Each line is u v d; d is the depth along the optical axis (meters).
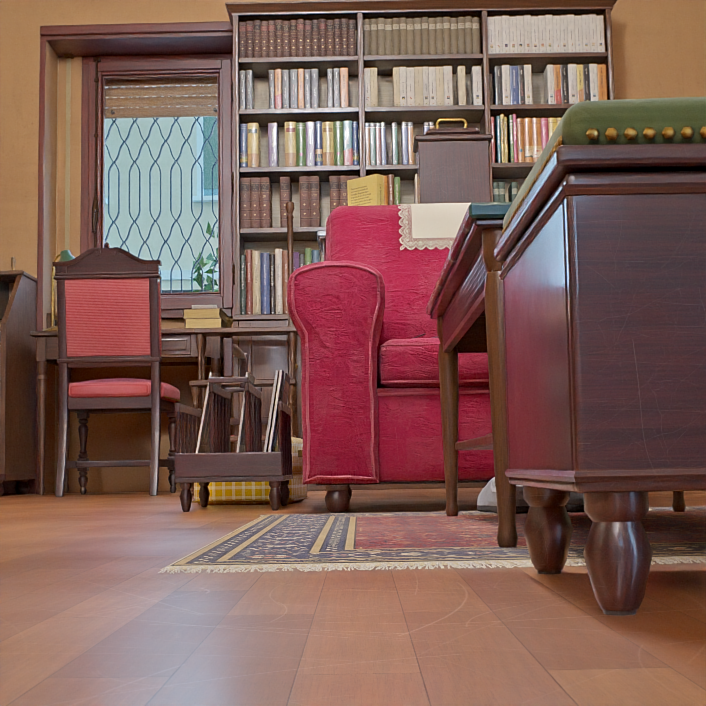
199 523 2.416
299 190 5.796
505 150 5.585
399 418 2.811
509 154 5.632
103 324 5.023
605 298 0.863
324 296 2.807
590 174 0.872
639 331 0.860
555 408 0.939
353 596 1.026
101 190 6.089
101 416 6.018
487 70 5.604
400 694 0.585
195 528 2.220
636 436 0.853
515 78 5.615
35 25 5.901
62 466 4.963
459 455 2.799
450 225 3.533
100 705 0.569
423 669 0.655
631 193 0.868
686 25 5.886
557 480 0.924
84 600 1.028
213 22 5.876
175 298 6.007
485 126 5.583
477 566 1.284
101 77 6.133
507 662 0.672
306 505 3.402
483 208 1.519
